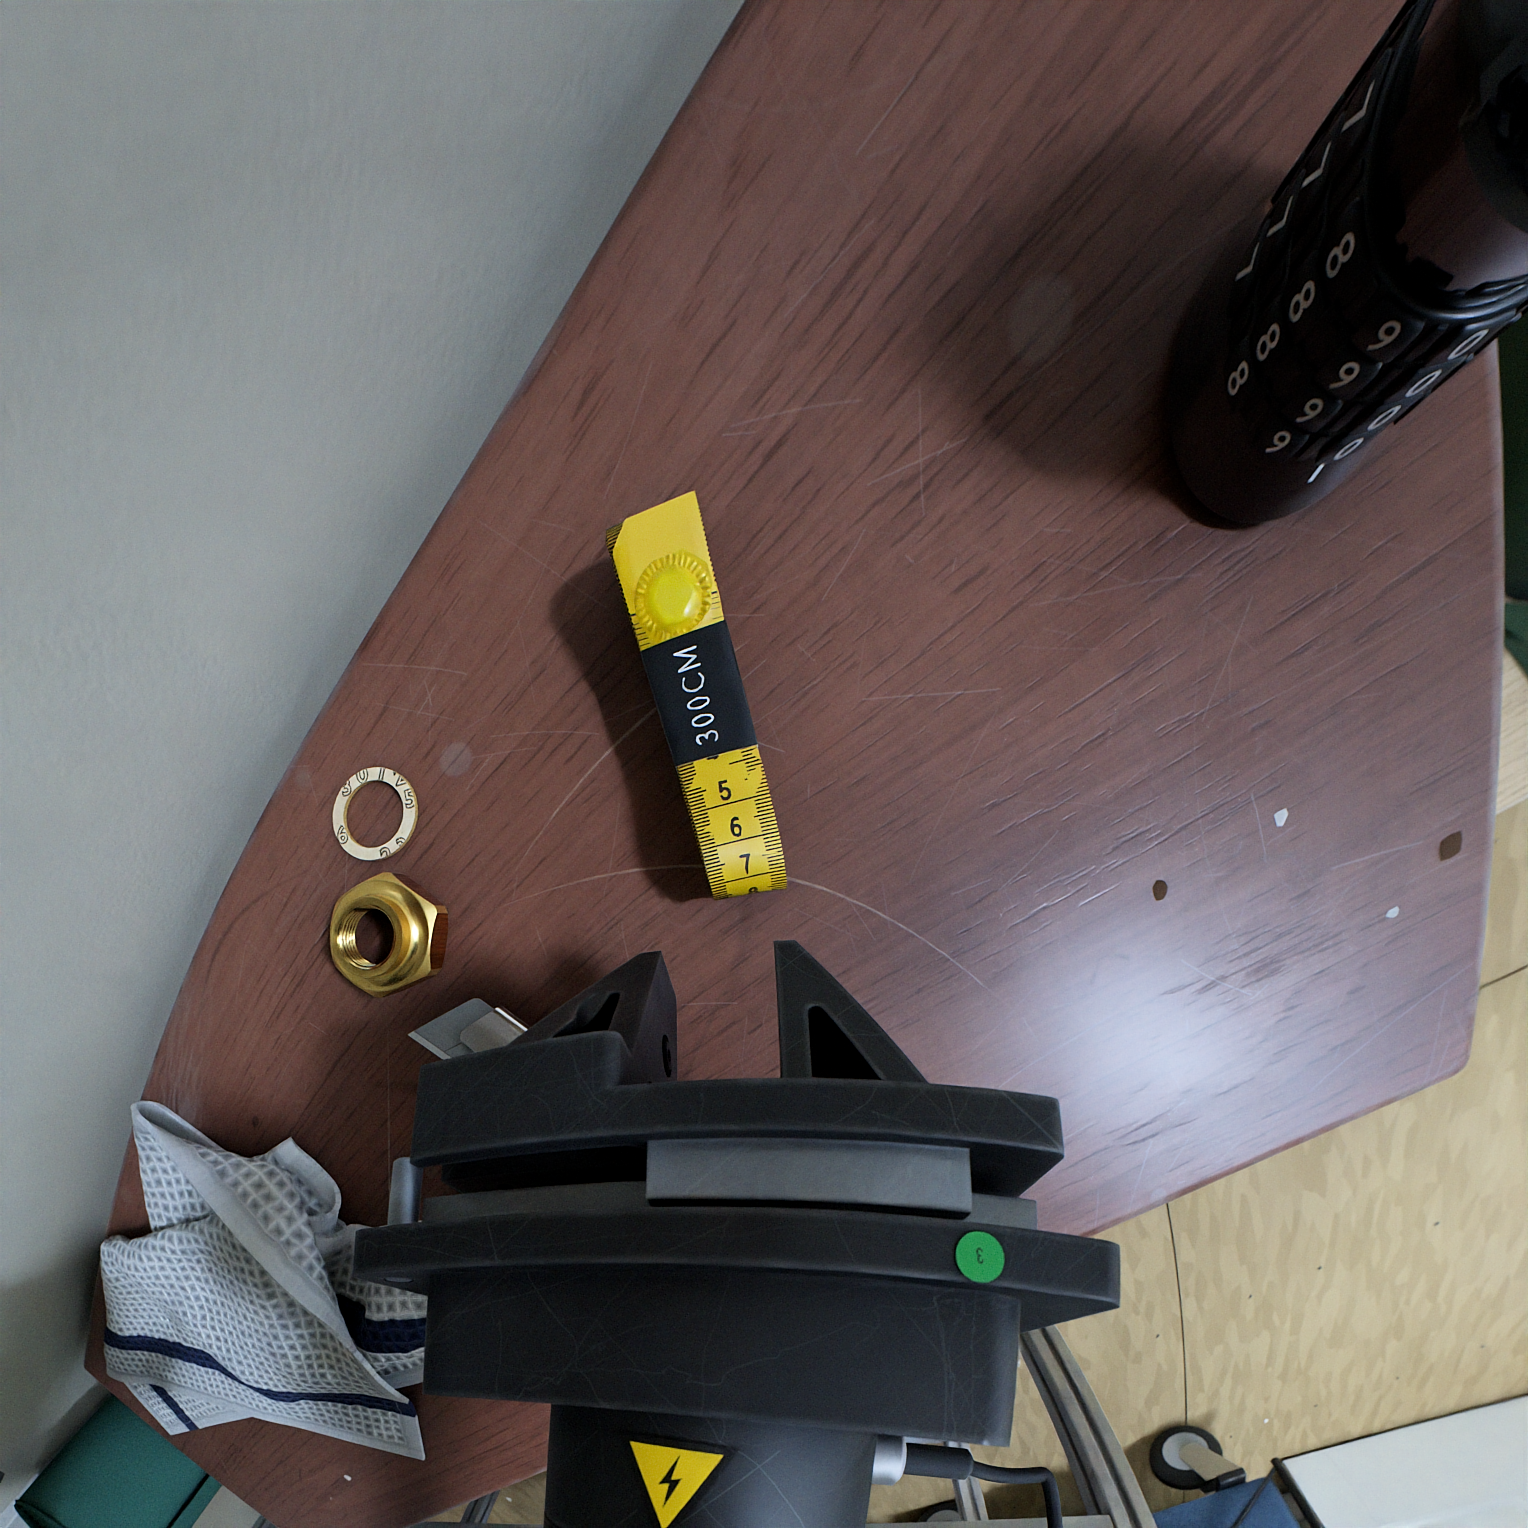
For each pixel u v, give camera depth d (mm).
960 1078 131
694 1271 67
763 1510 71
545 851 119
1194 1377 773
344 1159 219
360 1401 329
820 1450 71
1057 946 92
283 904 142
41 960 115
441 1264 77
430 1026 159
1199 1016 84
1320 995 63
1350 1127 376
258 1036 183
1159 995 87
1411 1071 59
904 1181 55
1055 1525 87
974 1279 51
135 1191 260
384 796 111
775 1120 58
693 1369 69
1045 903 86
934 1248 53
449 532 53
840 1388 62
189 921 157
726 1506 72
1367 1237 442
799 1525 72
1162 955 79
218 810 116
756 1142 62
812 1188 60
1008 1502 1189
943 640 51
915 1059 133
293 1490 452
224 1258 241
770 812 86
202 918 162
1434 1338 449
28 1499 414
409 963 144
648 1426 75
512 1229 72
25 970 113
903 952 112
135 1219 276
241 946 155
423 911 131
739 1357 66
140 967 158
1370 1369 552
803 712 74
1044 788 66
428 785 108
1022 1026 112
